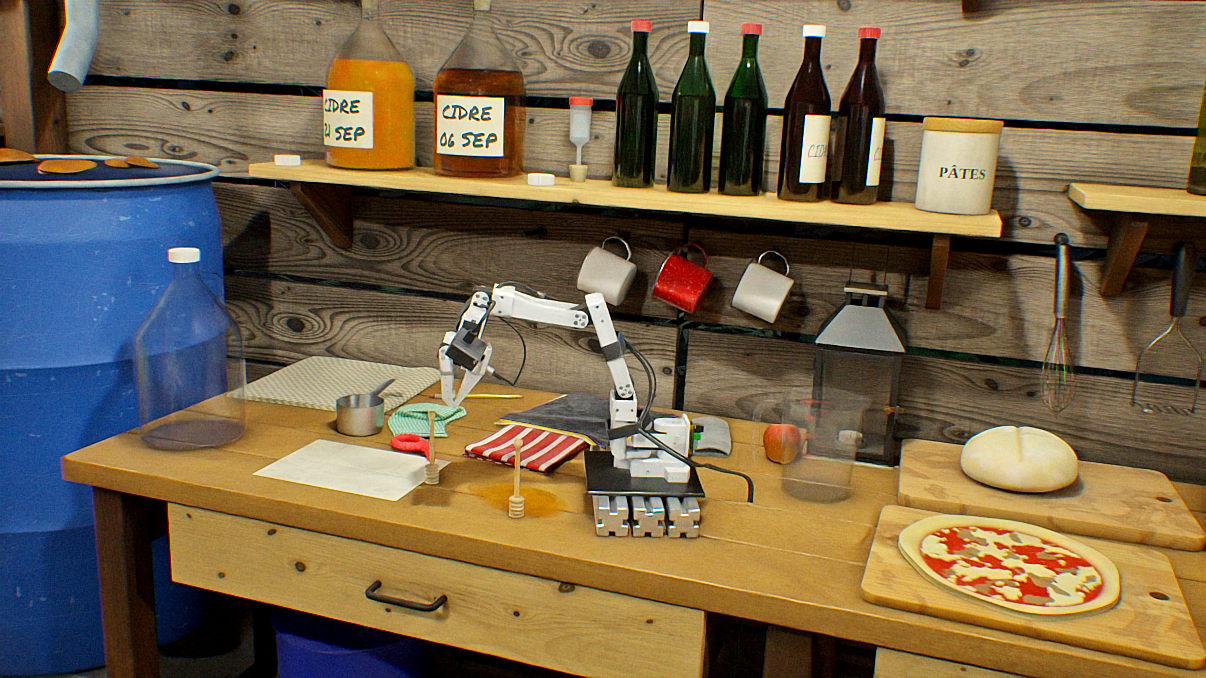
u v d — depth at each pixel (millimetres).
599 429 1715
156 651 1643
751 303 1692
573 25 1793
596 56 1792
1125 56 1528
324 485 1445
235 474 1472
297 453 1564
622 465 1436
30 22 2080
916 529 1323
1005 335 1668
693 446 1413
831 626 1170
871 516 1425
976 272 1663
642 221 1829
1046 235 1615
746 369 1823
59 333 1637
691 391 1866
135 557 1573
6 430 1648
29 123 2120
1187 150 1528
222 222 2124
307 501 1390
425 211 1966
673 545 1305
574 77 1813
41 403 1651
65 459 1507
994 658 1116
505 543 1292
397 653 1707
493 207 1918
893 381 1581
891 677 1170
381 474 1495
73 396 1669
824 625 1172
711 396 1856
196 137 2101
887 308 1657
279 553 1426
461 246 1956
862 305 1608
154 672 1644
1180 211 1371
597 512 1323
